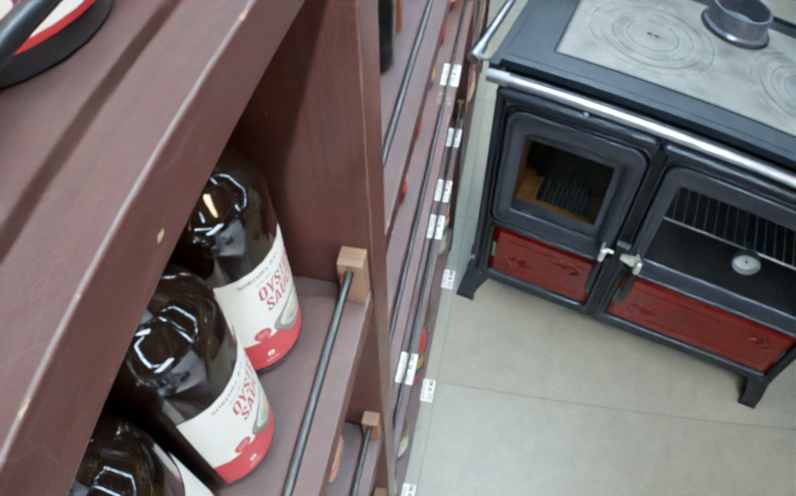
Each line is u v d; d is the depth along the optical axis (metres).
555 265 1.560
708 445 1.583
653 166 1.195
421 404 1.677
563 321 1.827
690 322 1.488
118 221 0.117
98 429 0.230
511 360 1.753
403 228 0.884
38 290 0.107
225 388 0.294
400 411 1.068
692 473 1.538
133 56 0.149
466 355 1.764
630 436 1.609
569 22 1.285
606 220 1.369
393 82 0.605
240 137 0.359
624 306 1.562
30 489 0.095
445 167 1.408
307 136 0.348
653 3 1.349
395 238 0.874
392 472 0.950
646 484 1.527
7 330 0.102
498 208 1.494
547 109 1.194
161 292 0.258
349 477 0.676
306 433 0.354
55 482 0.103
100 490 0.212
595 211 1.523
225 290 0.331
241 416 0.322
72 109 0.137
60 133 0.132
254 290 0.346
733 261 1.252
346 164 0.361
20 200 0.120
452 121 1.500
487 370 1.736
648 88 1.156
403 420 1.058
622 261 1.406
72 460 0.108
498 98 1.247
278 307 0.378
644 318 1.561
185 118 0.137
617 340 1.786
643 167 1.198
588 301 1.606
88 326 0.110
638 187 1.274
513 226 1.518
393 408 1.071
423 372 1.604
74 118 0.135
